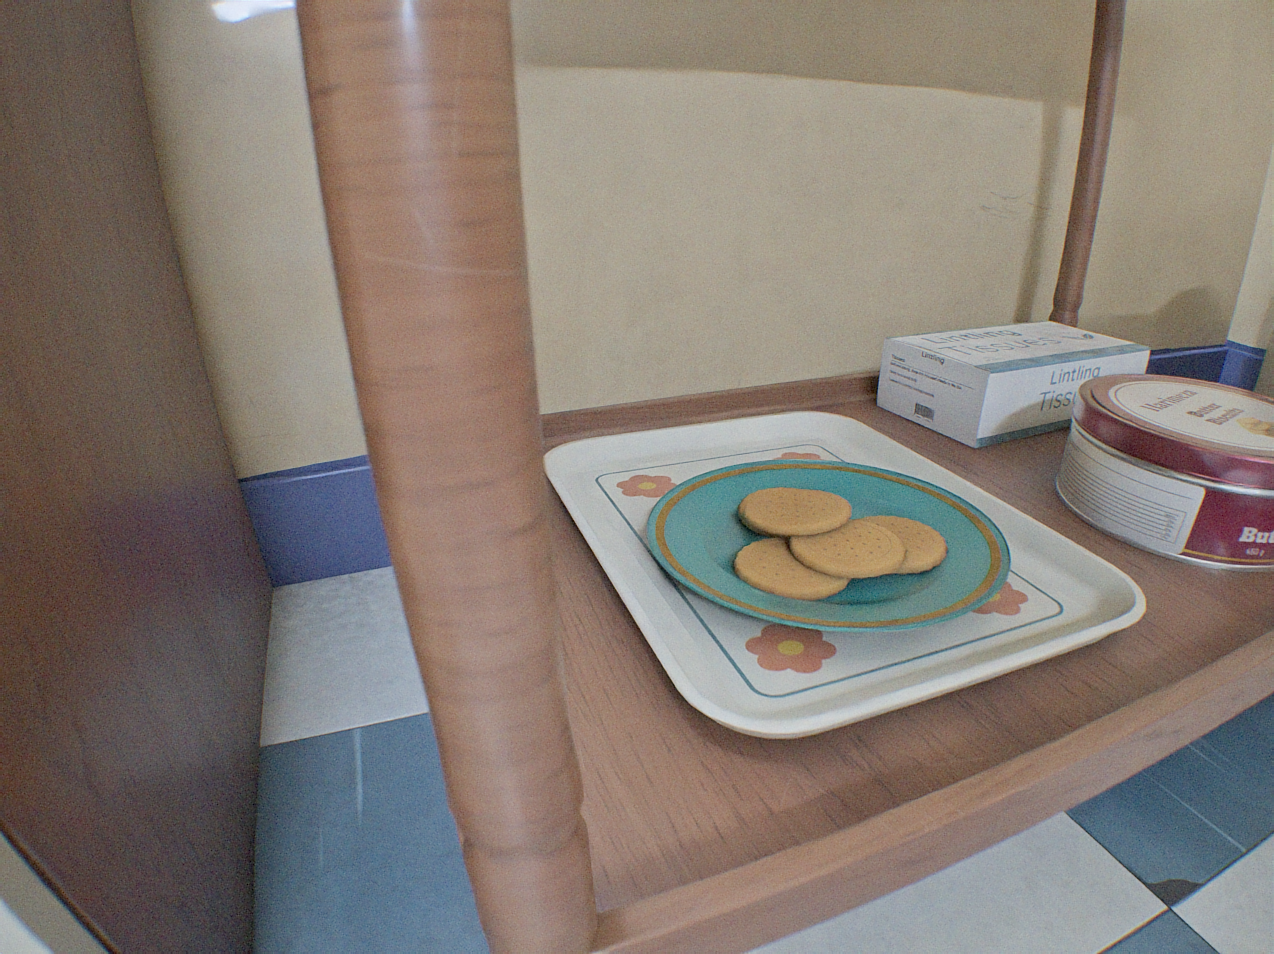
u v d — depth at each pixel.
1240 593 0.341
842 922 0.313
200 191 0.452
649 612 0.345
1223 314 0.901
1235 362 0.915
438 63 0.075
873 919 0.313
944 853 0.218
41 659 0.193
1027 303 0.756
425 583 0.110
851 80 0.572
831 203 0.621
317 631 0.535
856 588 0.349
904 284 0.688
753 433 0.546
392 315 0.089
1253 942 0.272
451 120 0.079
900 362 0.582
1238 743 0.391
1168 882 0.311
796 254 0.633
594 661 0.317
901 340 0.582
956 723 0.273
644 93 0.524
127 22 0.363
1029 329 0.626
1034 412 0.542
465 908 0.325
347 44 0.073
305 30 0.075
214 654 0.377
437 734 0.134
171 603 0.326
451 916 0.321
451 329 0.090
